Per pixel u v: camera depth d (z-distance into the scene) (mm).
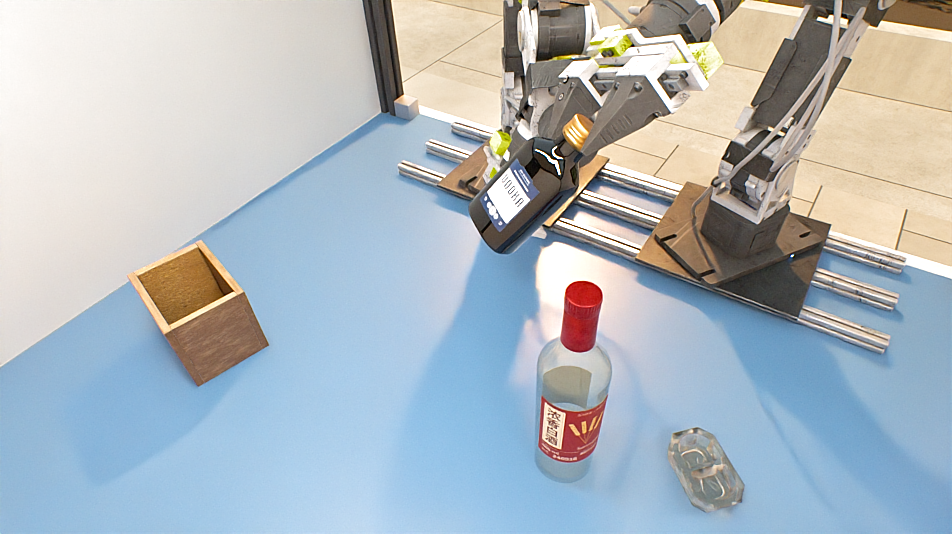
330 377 762
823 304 819
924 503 615
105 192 831
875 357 751
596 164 1044
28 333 813
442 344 794
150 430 716
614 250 904
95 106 778
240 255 944
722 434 681
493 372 757
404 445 687
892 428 678
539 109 630
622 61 485
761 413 699
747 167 743
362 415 719
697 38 471
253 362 785
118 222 863
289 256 938
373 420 713
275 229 989
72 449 702
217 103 928
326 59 1084
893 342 767
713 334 788
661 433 685
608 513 620
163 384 765
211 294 834
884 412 693
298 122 1082
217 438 704
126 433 715
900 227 2167
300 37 1016
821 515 610
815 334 781
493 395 732
